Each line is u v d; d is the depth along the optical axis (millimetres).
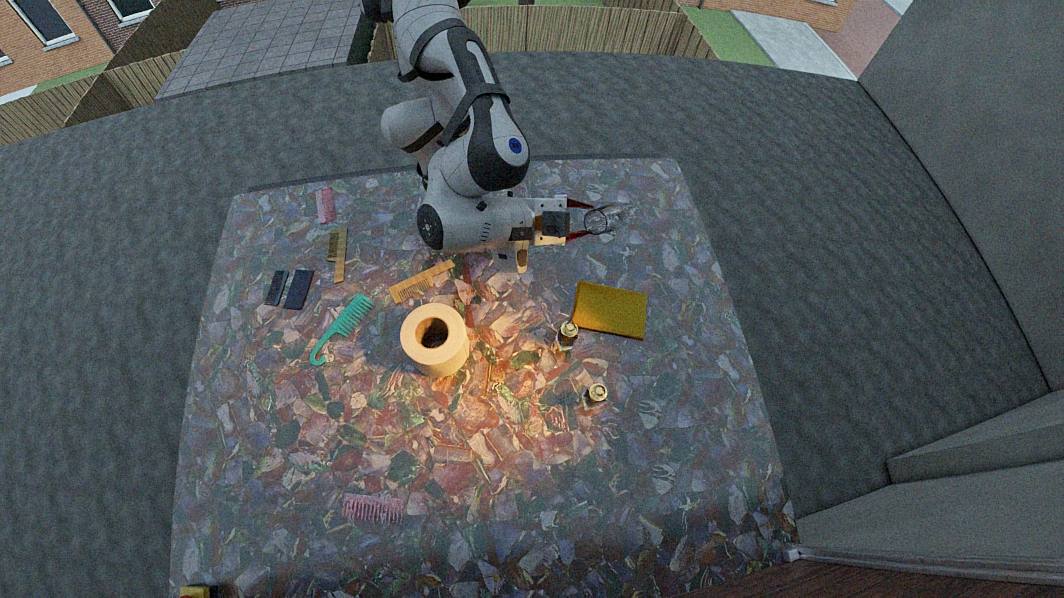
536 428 966
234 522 807
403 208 1226
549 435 960
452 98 867
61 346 1635
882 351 1927
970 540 640
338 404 956
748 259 2124
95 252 1904
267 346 1006
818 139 2690
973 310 2110
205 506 813
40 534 1233
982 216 2286
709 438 974
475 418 967
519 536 855
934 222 2438
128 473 1420
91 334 1684
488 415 973
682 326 1106
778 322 1963
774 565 835
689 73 2894
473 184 576
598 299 1115
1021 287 2051
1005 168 2056
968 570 428
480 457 928
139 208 2060
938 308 2090
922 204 2510
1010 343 2017
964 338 2006
